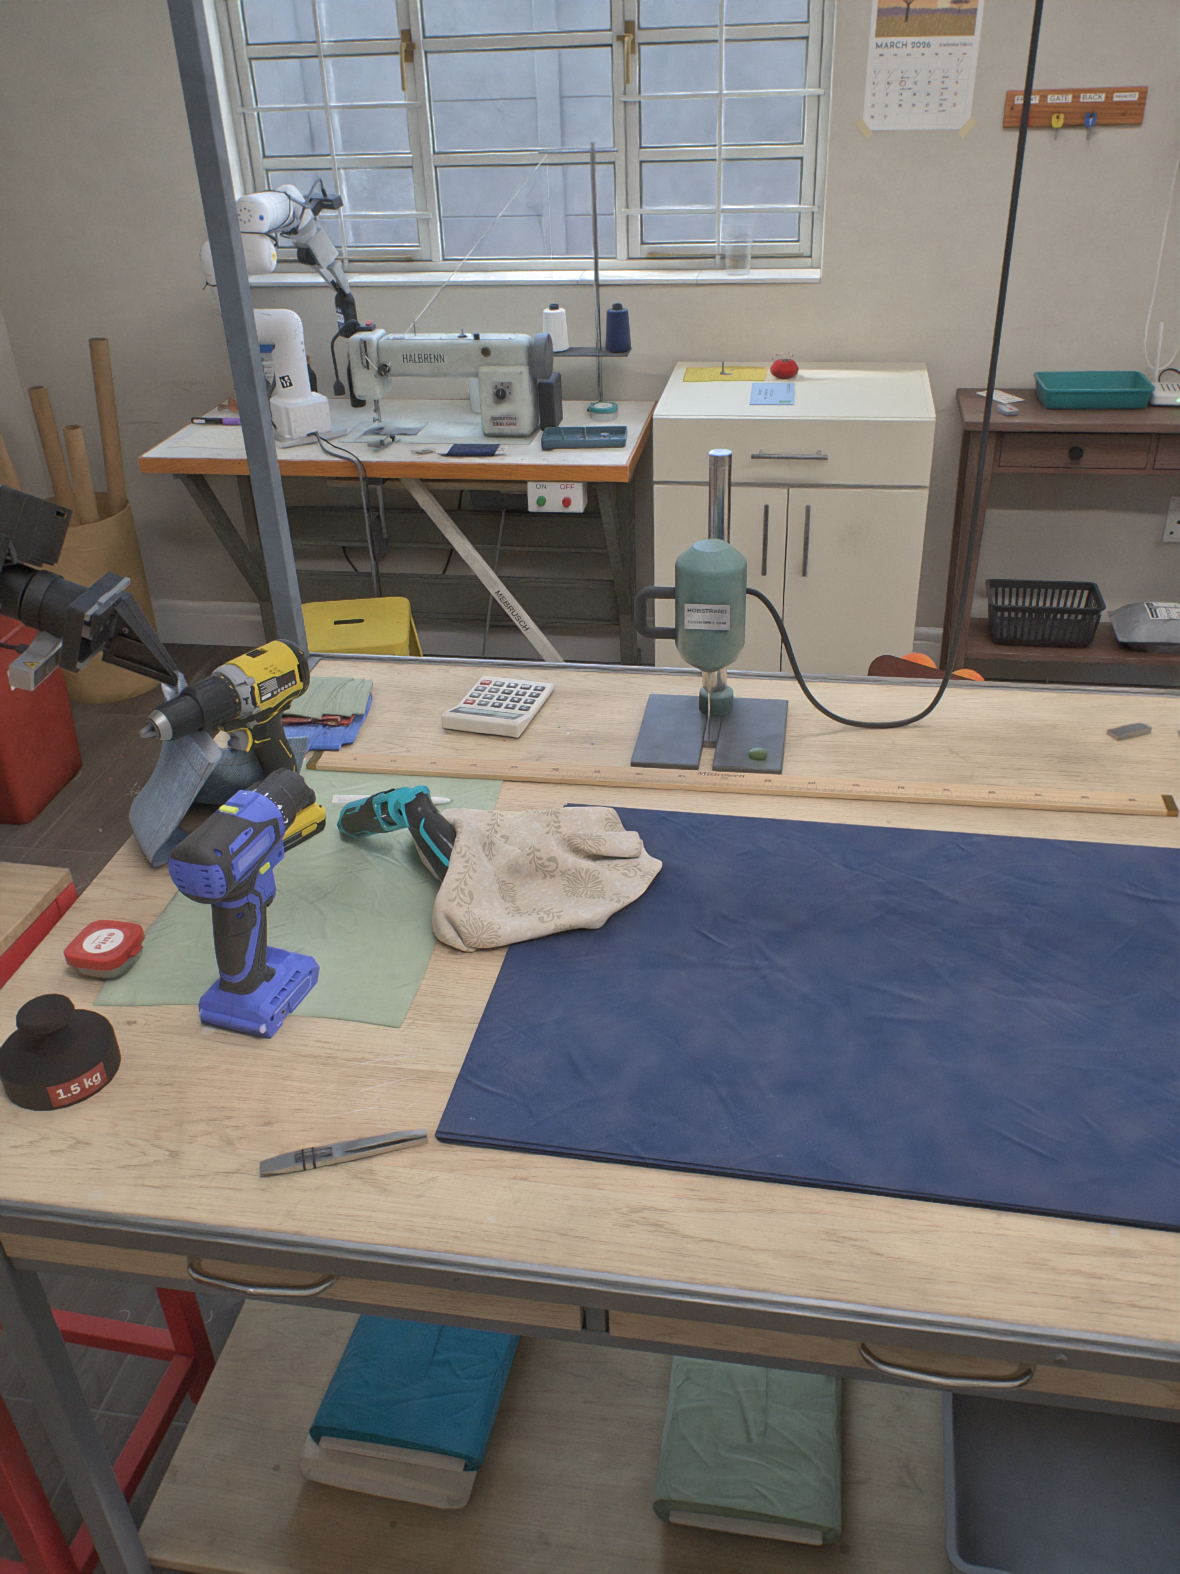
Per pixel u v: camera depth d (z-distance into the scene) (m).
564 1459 1.533
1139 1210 0.963
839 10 2.900
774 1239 0.962
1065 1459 1.506
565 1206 0.996
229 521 3.461
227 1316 1.953
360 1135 1.067
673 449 2.951
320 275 3.277
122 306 3.540
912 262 3.140
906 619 3.064
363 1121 1.080
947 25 2.878
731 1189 1.004
